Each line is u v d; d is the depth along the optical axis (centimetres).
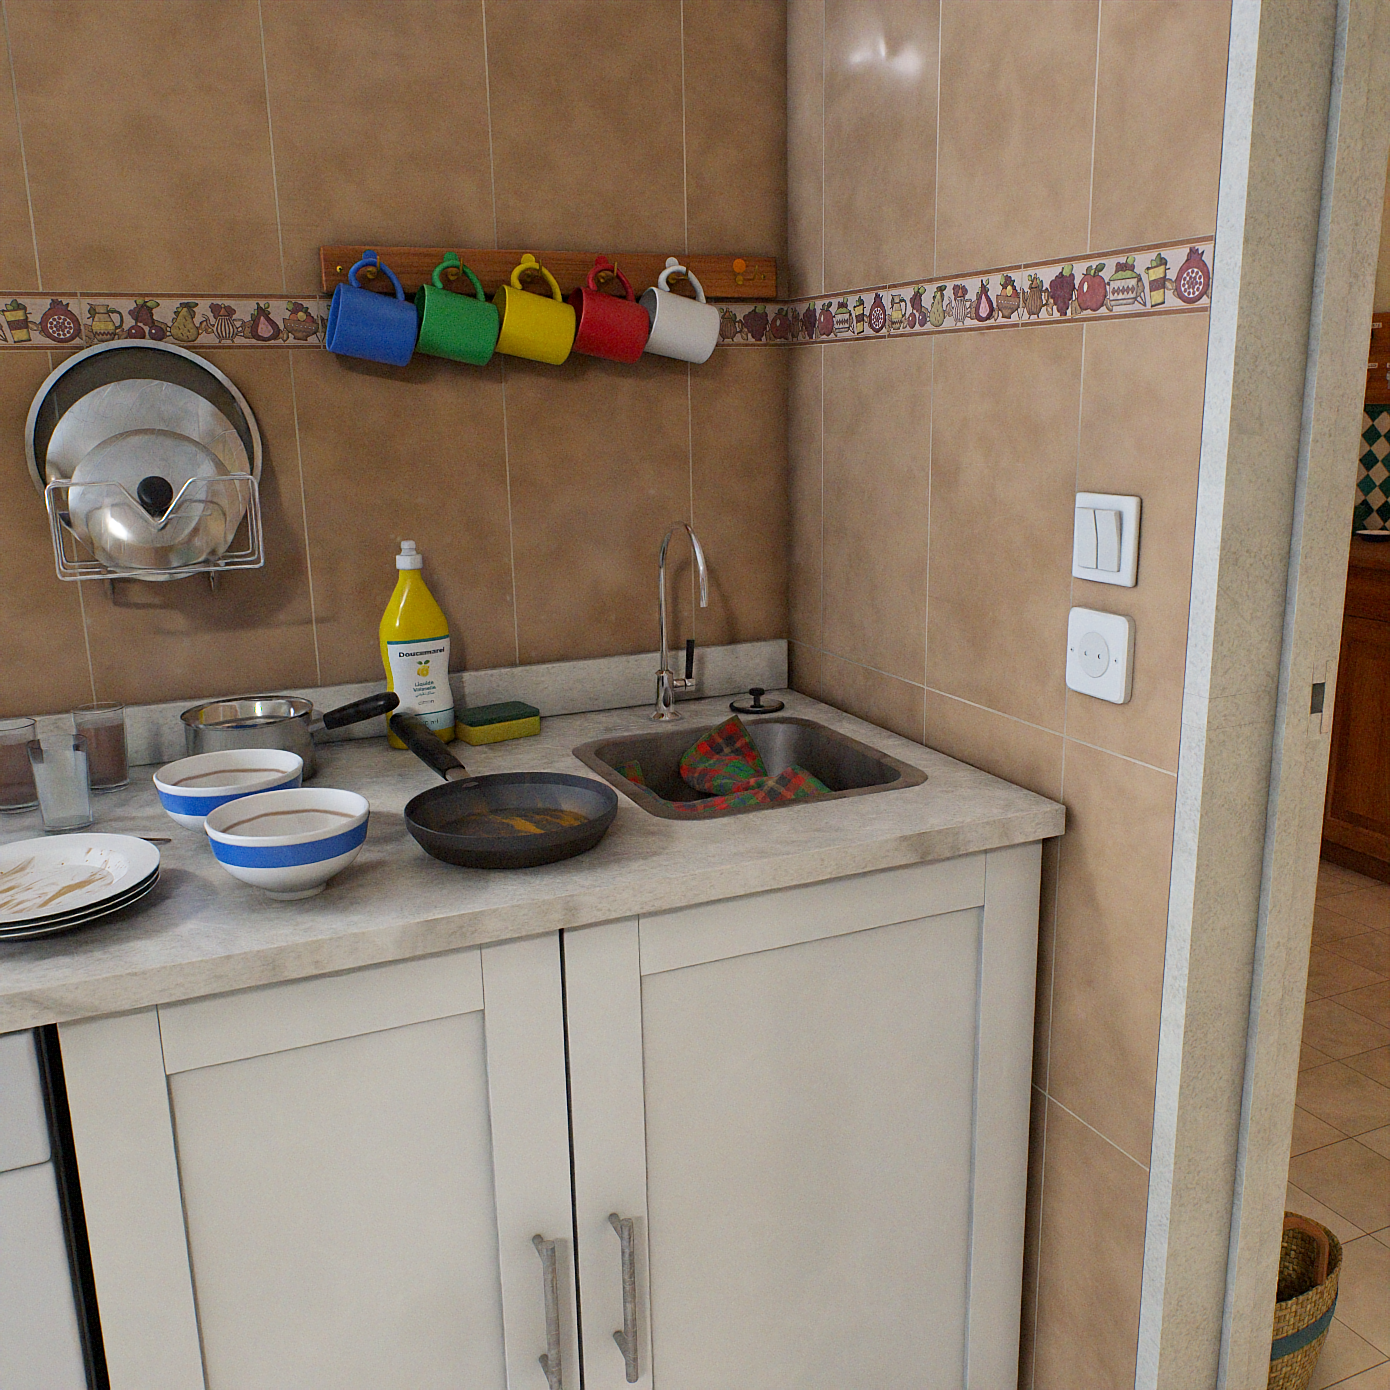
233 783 128.7
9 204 134.6
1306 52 101.3
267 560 152.2
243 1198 106.8
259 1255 108.4
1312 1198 208.9
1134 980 124.0
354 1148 109.8
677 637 175.7
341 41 144.1
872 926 126.1
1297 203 104.1
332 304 147.8
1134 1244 128.3
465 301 148.2
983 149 131.1
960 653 144.5
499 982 111.2
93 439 133.8
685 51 159.8
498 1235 116.5
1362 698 332.7
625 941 115.4
